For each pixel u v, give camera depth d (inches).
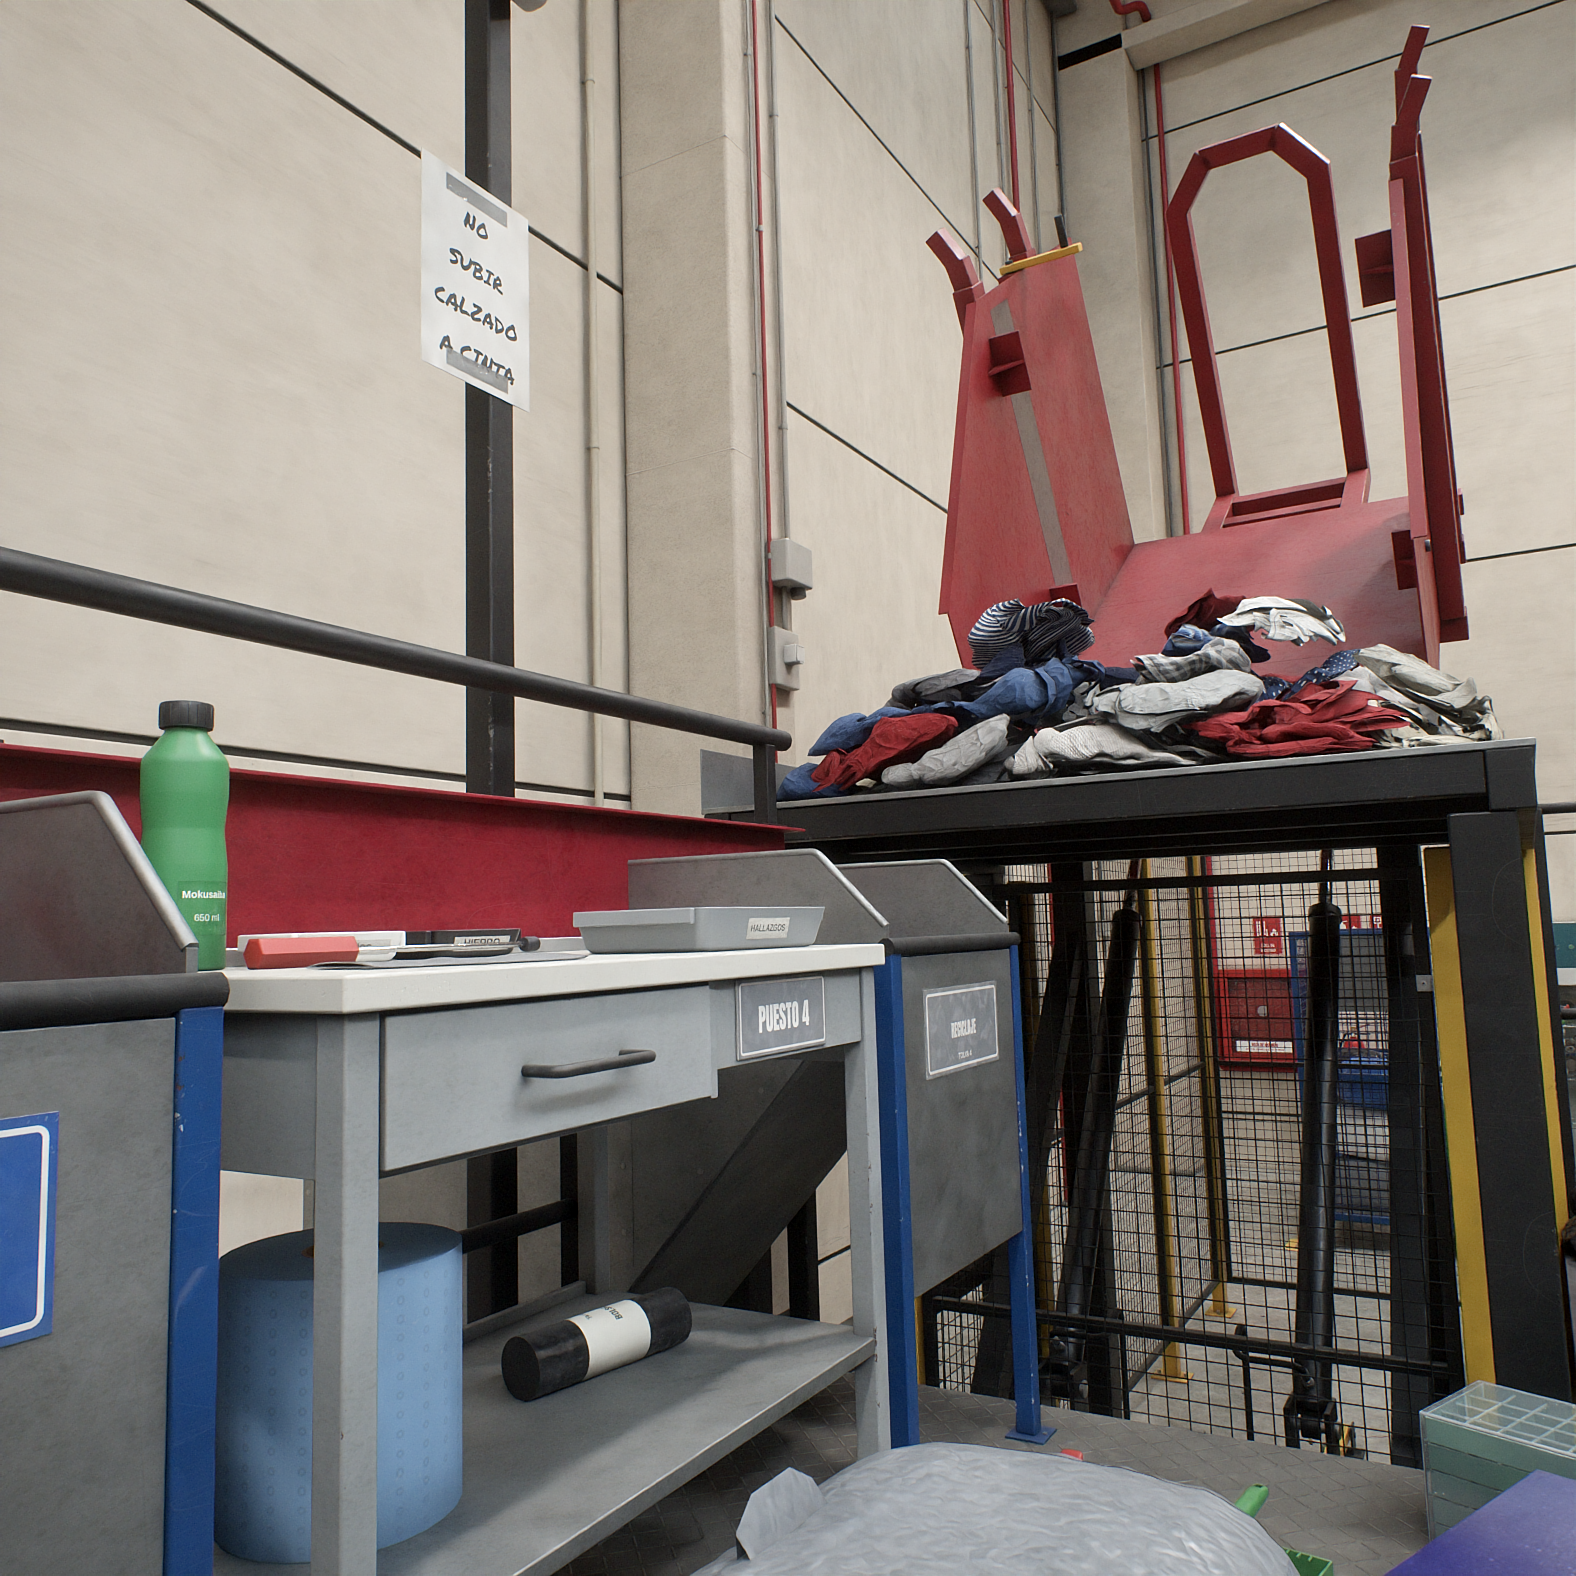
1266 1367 211.50
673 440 187.90
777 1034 51.14
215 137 133.77
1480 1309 89.41
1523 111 362.80
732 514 181.53
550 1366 49.69
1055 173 409.89
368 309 150.39
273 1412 37.81
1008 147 369.25
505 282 71.64
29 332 114.91
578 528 181.59
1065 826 103.29
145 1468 27.99
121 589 47.38
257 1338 38.19
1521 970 70.02
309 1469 37.57
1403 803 90.83
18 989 26.27
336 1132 32.44
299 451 139.99
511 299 71.97
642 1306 54.34
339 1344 31.79
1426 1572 45.56
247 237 136.28
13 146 115.00
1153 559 196.21
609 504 188.43
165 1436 28.45
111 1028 28.12
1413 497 113.54
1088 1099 127.31
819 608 243.86
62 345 117.49
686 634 183.89
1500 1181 69.74
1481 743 71.70
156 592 48.67
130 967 31.23
